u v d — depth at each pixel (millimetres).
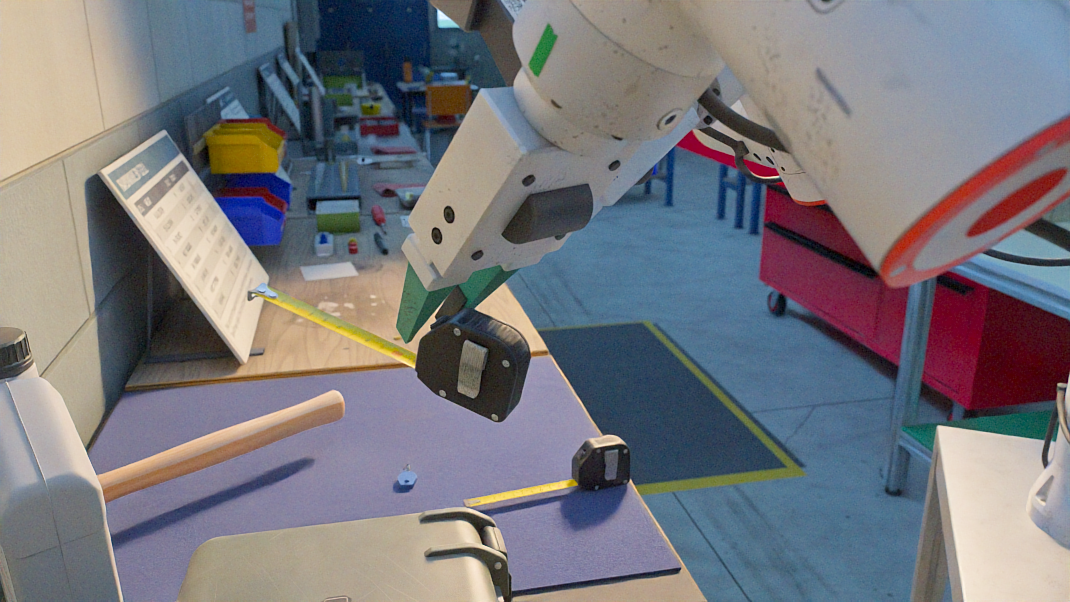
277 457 969
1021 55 210
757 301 4367
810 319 4105
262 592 563
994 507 1031
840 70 231
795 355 3670
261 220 1660
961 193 211
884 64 222
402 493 894
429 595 559
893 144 222
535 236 383
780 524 2451
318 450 984
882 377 3443
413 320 457
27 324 870
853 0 228
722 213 6129
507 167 352
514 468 942
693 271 4886
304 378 1181
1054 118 203
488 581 584
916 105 217
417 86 8348
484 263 412
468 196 374
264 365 1234
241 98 2833
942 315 2866
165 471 845
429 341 468
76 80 1088
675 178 7694
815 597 2143
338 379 1177
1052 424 1001
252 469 943
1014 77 208
